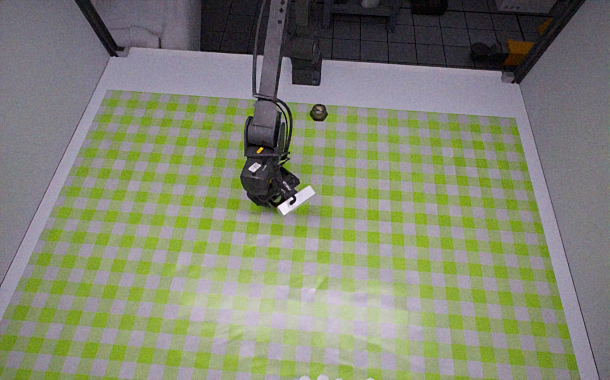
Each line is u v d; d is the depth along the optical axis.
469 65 2.294
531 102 1.091
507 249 0.898
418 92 1.145
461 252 0.893
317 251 0.891
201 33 2.413
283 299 0.835
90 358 0.772
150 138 1.048
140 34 1.656
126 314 0.816
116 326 0.803
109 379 0.754
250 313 0.819
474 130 1.074
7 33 0.812
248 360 0.774
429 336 0.800
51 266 0.866
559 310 0.830
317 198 0.961
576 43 0.914
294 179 0.838
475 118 1.096
